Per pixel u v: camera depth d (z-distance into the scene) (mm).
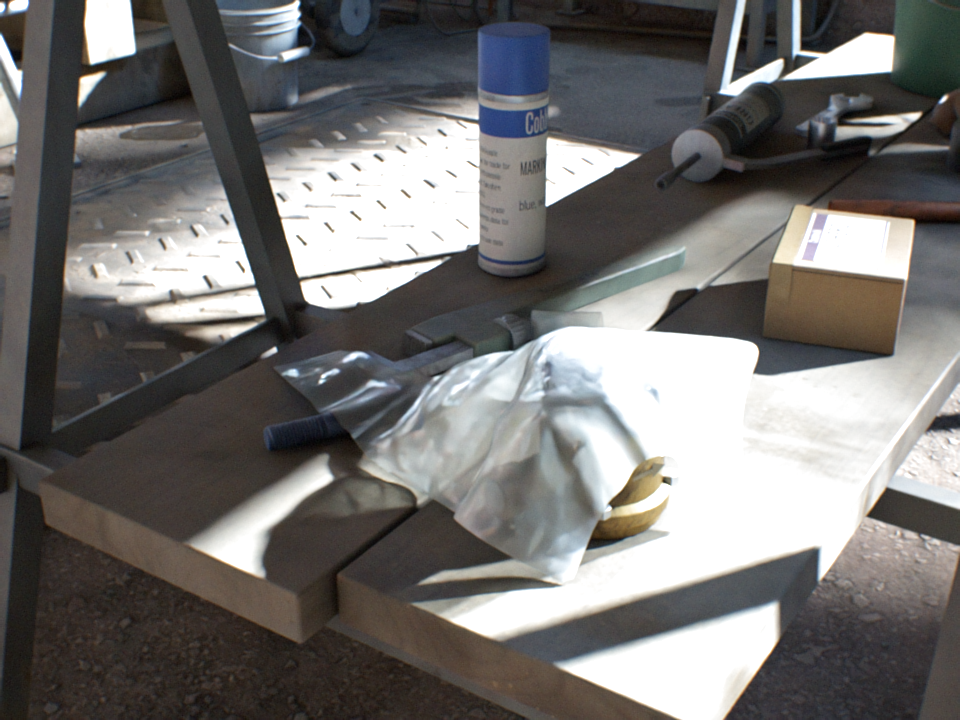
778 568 787
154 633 1273
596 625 736
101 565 1376
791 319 1074
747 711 1172
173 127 2924
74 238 2262
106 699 1187
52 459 980
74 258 2168
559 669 703
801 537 818
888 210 1338
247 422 954
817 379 1019
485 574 781
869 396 993
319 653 1246
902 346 1075
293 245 2232
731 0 1973
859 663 1233
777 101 1632
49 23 923
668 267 1214
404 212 2388
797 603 798
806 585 806
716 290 1183
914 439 987
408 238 2264
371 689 1199
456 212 2388
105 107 2977
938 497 932
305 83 3295
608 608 751
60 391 1733
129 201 2443
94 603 1316
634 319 1124
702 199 1416
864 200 1346
